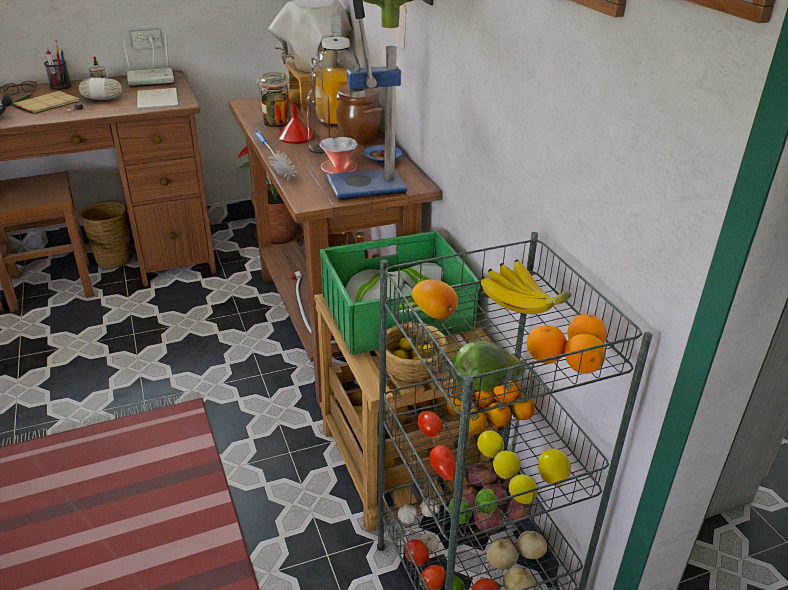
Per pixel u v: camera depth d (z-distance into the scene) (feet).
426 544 5.959
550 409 5.867
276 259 9.741
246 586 6.289
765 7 3.227
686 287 4.112
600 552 5.553
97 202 10.932
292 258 9.768
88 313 9.668
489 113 5.891
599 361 4.345
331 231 7.051
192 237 10.109
